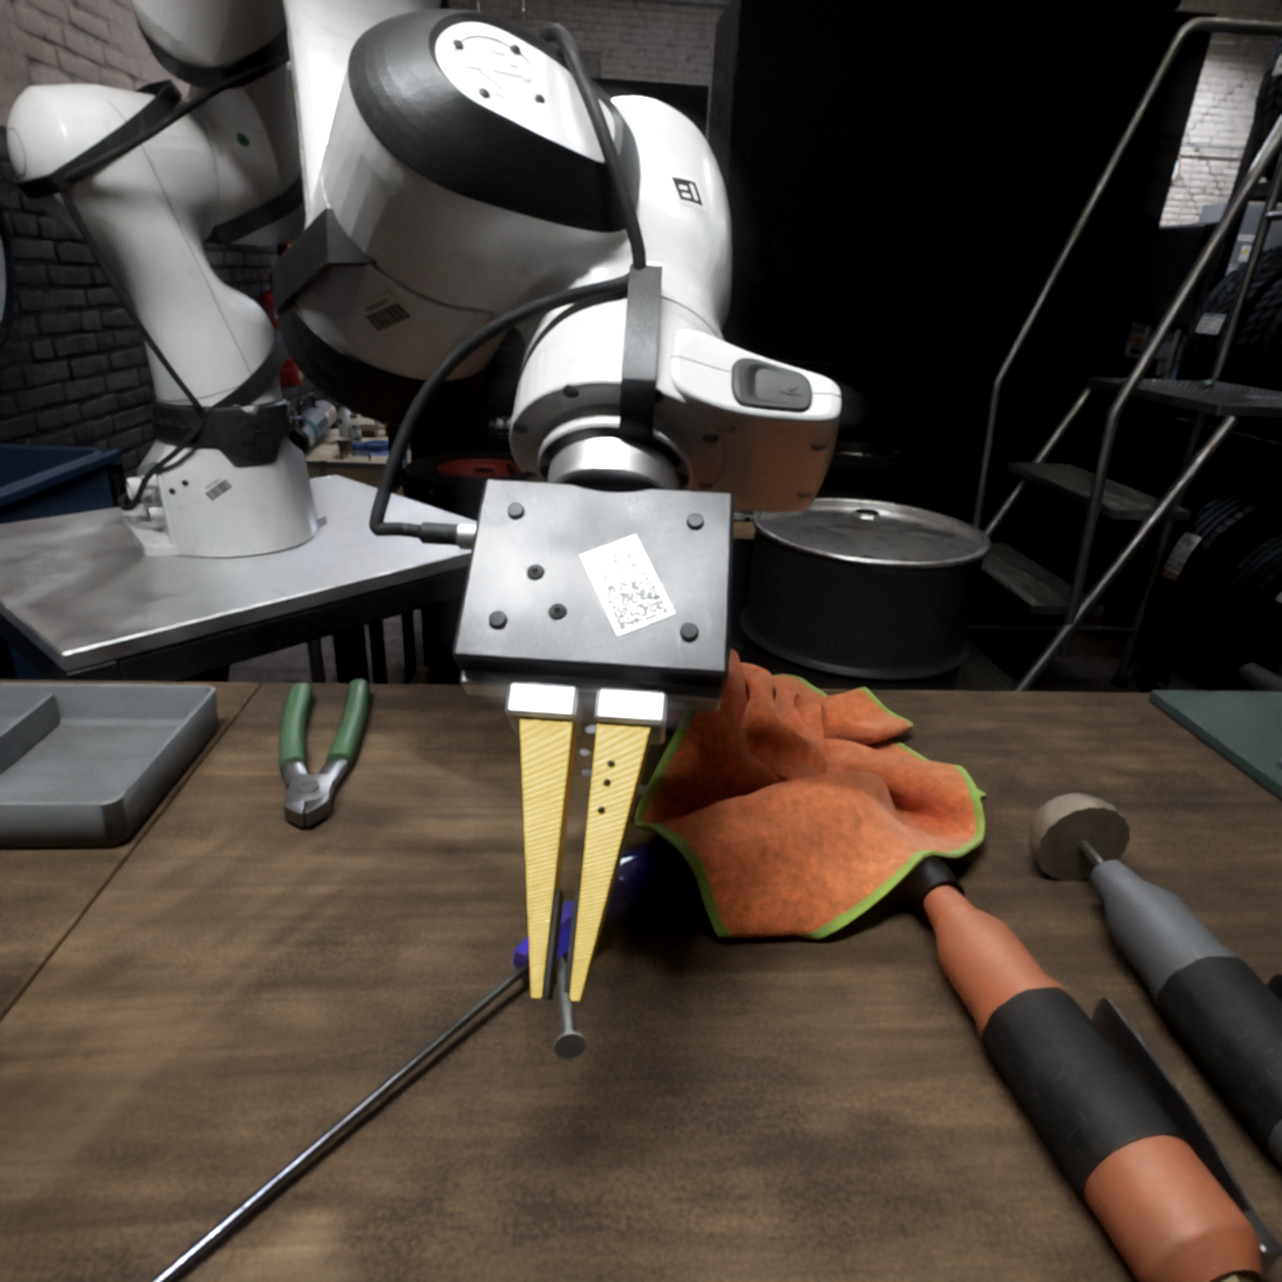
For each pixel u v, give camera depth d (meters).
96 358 2.558
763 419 0.309
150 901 0.394
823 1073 0.326
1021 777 0.533
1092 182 2.213
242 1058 0.320
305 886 0.409
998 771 0.538
